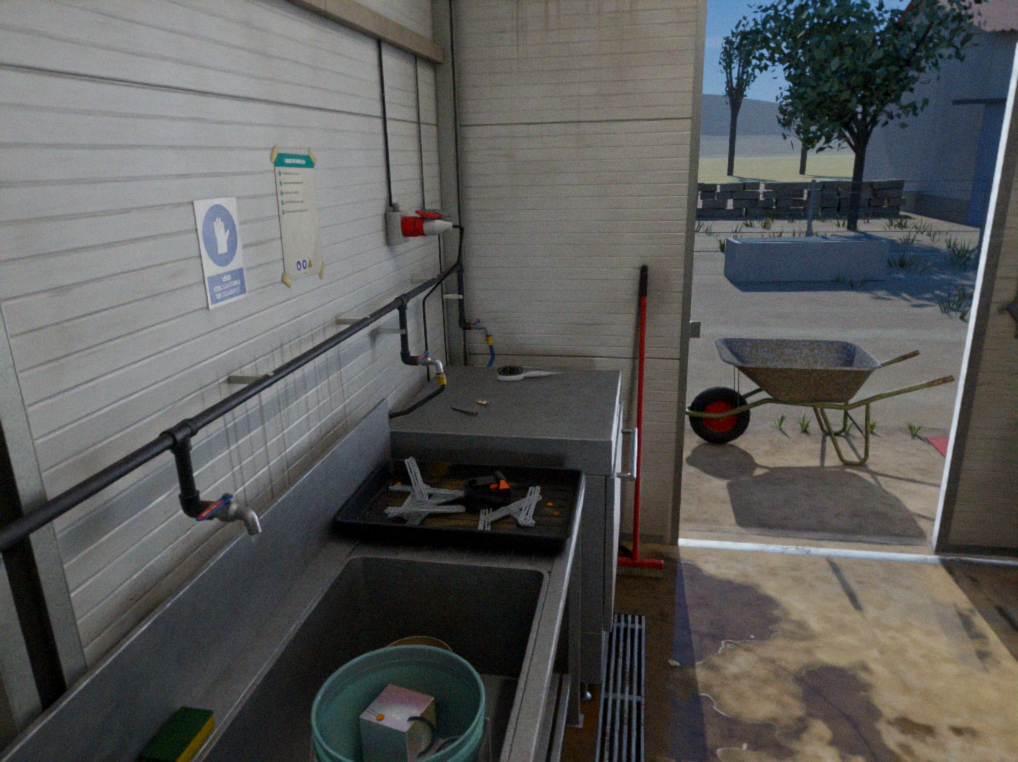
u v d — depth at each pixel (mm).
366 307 2250
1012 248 2889
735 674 2595
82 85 1092
